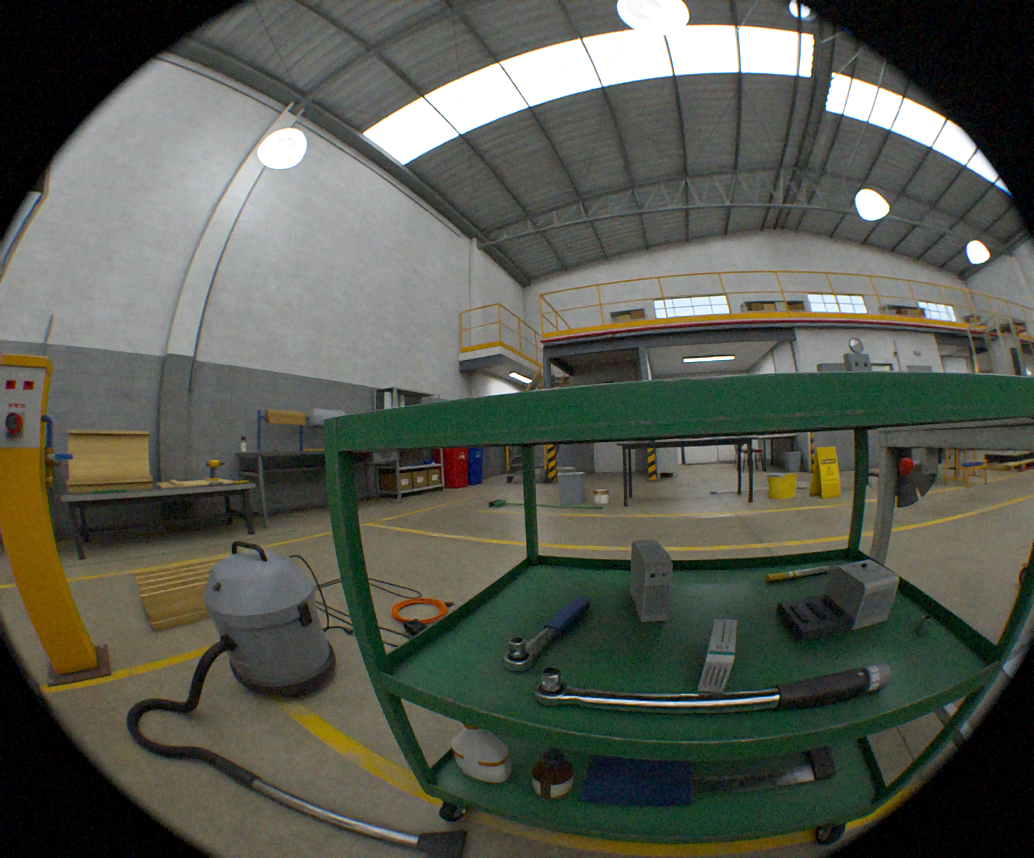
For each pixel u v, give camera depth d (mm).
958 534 717
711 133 3782
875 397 121
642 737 187
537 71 2649
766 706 169
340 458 290
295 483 3514
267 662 530
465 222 6843
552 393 205
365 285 4582
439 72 2461
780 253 7215
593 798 244
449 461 5769
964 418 83
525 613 485
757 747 124
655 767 291
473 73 2599
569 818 207
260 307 2998
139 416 1766
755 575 499
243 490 2211
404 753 279
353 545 292
